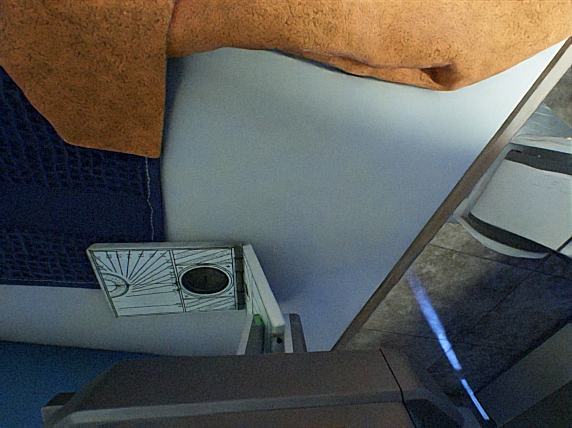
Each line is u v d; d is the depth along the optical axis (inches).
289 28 4.50
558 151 14.20
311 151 6.93
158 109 5.85
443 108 6.74
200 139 6.48
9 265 7.53
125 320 9.23
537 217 14.60
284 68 5.91
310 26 4.55
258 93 6.11
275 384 3.34
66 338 9.36
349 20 4.75
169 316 9.37
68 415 2.83
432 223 8.54
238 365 3.65
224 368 3.58
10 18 4.51
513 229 15.50
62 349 9.28
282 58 5.81
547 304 60.30
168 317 9.39
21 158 6.13
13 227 6.97
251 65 5.82
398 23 5.25
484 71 5.80
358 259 8.98
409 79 5.97
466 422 70.23
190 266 7.76
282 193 7.44
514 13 5.51
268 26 4.50
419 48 5.30
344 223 8.18
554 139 14.90
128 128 5.97
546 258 52.51
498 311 59.62
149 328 9.56
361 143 6.97
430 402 3.36
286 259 8.65
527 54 5.89
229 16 4.54
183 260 7.62
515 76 6.54
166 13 4.72
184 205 7.31
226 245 7.67
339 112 6.51
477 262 50.98
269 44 4.74
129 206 7.01
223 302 8.71
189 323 9.65
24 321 8.77
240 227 7.85
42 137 5.96
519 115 7.03
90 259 7.09
